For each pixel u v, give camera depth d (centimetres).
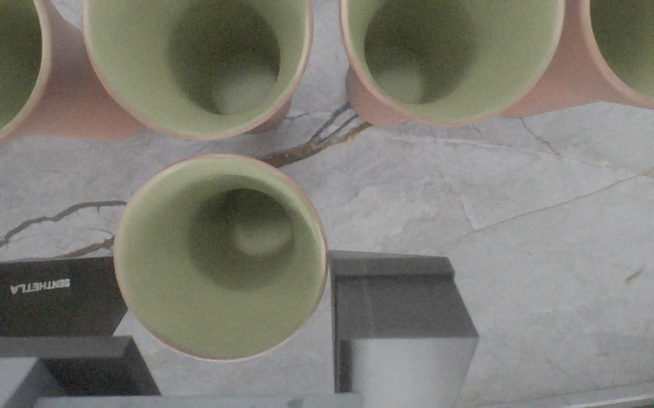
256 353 14.6
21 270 9.8
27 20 18.1
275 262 22.7
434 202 26.6
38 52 20.6
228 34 21.0
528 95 20.6
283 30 16.1
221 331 15.9
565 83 17.2
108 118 20.4
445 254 27.1
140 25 15.4
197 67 21.2
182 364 27.6
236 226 25.7
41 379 5.7
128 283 14.4
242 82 24.7
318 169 26.2
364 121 25.9
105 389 6.1
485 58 16.8
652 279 27.7
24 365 5.5
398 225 26.8
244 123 13.7
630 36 19.1
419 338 6.1
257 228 25.8
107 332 13.6
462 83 17.6
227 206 24.9
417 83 24.8
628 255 27.4
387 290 7.1
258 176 15.0
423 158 26.3
